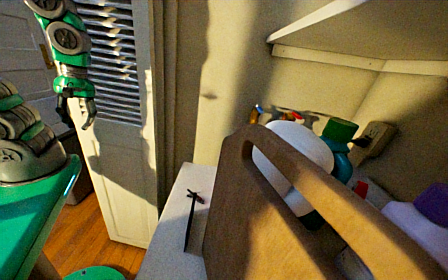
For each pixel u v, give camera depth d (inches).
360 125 25.54
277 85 25.75
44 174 19.04
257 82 25.80
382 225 2.37
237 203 6.66
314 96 26.05
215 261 9.71
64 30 14.34
